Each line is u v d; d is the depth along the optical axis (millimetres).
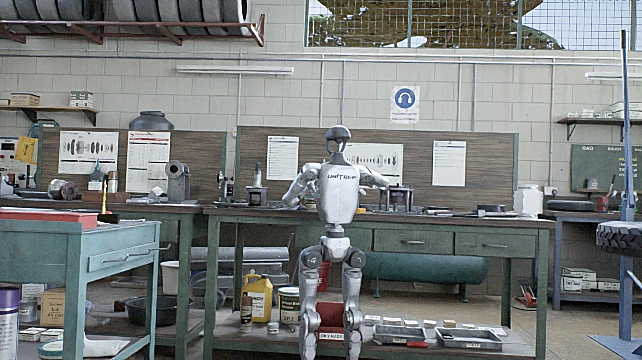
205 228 3322
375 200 3391
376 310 4312
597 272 5104
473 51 5260
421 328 2985
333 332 2806
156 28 5070
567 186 5150
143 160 3467
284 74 5412
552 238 5147
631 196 3636
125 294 4577
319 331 2808
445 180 3351
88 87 5580
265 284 3169
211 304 2800
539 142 5185
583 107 5158
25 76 5642
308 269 2496
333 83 5366
